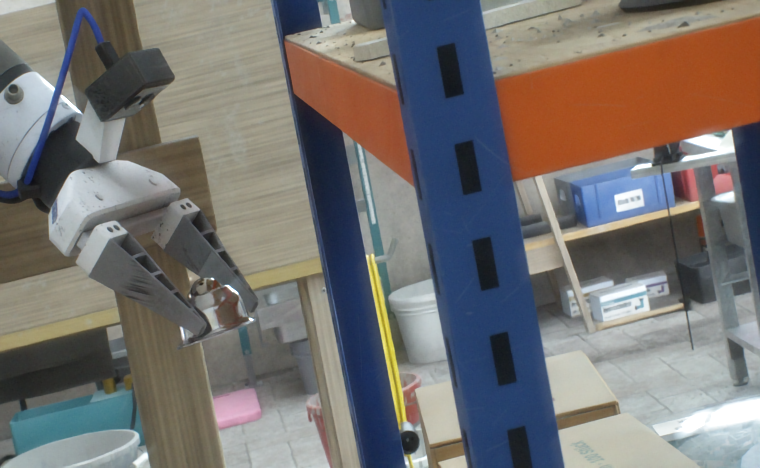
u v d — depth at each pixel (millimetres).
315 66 1483
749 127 1871
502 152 940
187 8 4060
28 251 1734
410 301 7095
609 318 7127
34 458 5670
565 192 7274
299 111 1828
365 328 1852
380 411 1860
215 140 4089
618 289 7166
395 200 7580
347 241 1843
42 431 6890
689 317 6916
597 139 946
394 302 7151
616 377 6338
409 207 7587
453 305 944
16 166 1445
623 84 945
